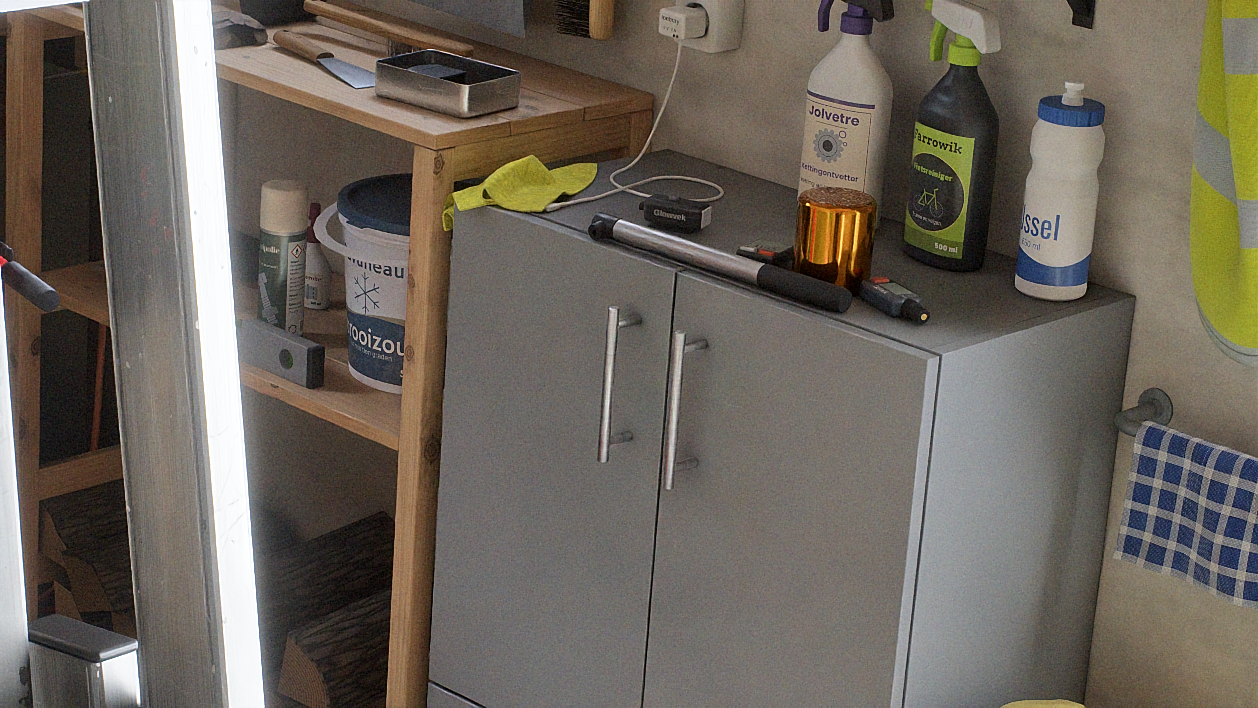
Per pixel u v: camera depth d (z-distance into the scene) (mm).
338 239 4072
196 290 1126
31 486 4082
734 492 3182
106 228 1149
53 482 4119
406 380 3491
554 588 3398
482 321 3397
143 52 1113
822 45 3439
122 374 1162
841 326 3049
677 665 3287
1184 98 3125
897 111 3383
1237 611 3197
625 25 3641
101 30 1128
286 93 3544
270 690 3807
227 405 1144
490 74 3538
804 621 3148
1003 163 3297
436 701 3573
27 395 4035
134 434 1165
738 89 3537
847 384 3048
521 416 3383
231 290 1138
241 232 4119
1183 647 3253
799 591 3145
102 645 1220
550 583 3401
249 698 1171
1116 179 3200
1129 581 3285
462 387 3440
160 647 1182
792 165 3502
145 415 1158
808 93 3338
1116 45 3169
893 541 3045
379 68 3506
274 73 3588
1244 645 3199
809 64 3457
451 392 3455
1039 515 3188
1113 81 3180
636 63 3640
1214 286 3004
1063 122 3110
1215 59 2955
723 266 3160
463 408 3446
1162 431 3119
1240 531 3067
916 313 3056
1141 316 3211
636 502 3284
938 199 3227
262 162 4150
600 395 3291
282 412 4221
